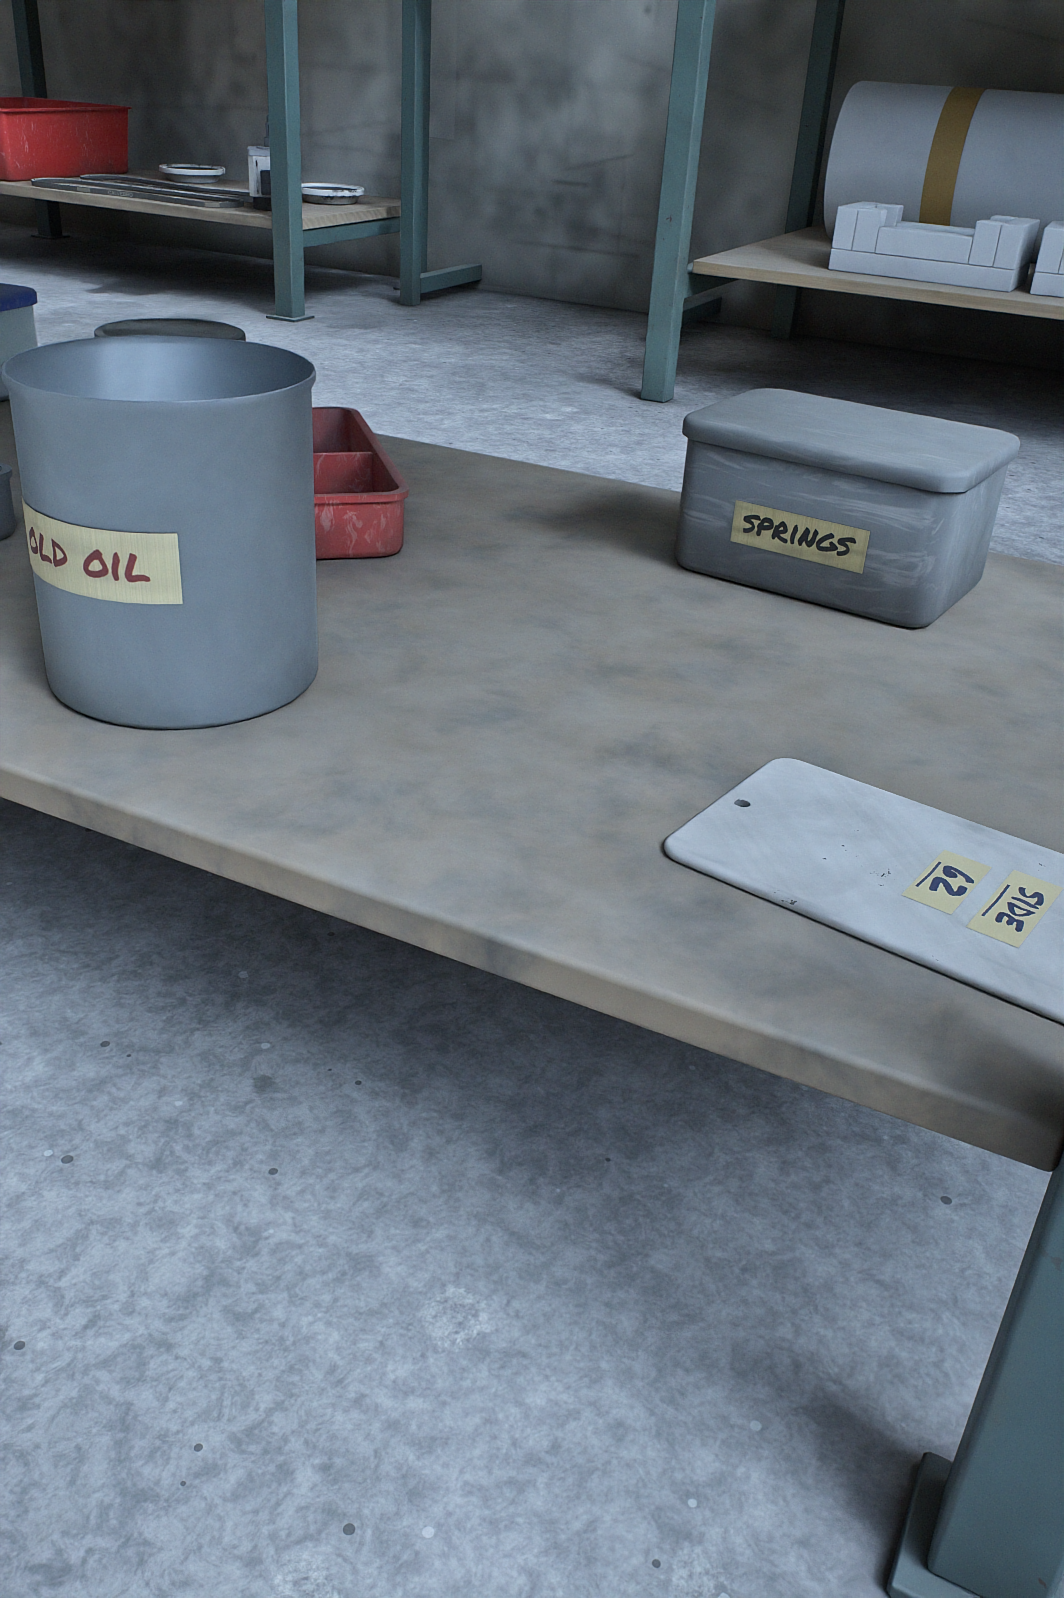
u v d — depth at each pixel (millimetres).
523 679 646
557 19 2549
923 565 708
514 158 2700
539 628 703
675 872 502
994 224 1813
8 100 2917
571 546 820
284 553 569
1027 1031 430
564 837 520
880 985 447
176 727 577
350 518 763
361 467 850
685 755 585
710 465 754
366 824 520
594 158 2627
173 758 558
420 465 957
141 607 548
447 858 502
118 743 567
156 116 3037
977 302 1806
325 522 760
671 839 514
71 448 521
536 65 2603
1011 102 2031
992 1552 447
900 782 574
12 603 695
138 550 536
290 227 2358
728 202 2546
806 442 716
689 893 490
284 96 2257
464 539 821
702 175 2547
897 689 659
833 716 628
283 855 498
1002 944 464
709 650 689
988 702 651
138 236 3198
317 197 2577
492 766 567
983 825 545
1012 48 2234
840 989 444
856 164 2105
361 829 517
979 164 2032
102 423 512
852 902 482
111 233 3230
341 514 761
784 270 1912
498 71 2641
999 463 725
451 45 2662
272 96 2267
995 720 634
